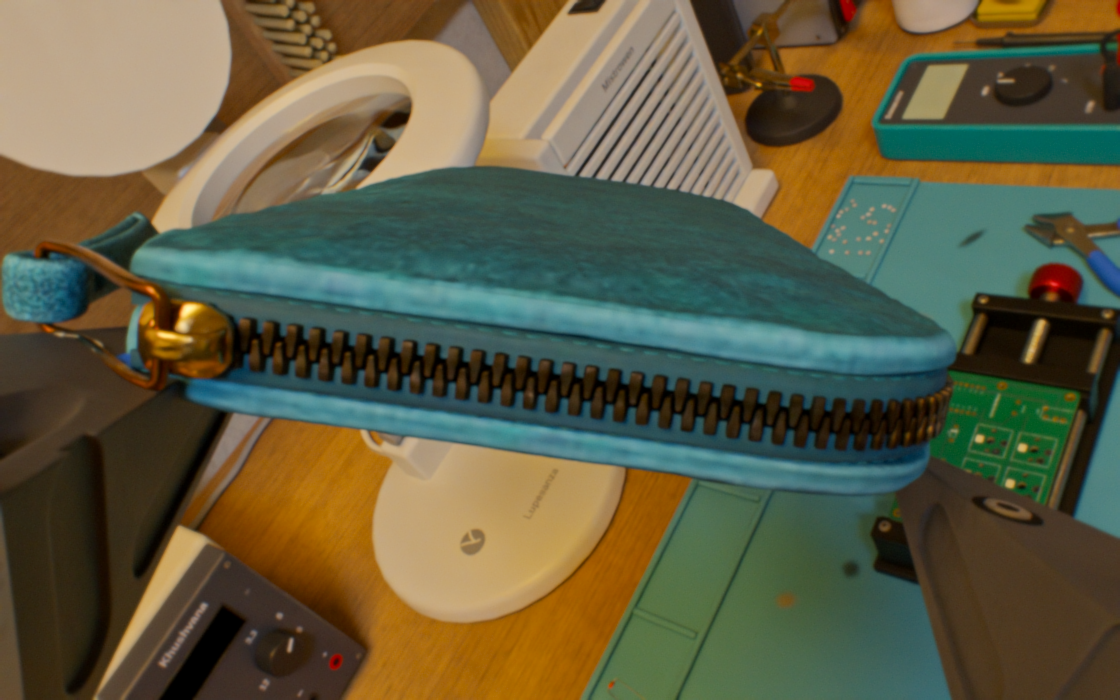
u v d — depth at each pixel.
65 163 0.339
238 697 0.464
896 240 0.560
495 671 0.492
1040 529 0.111
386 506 0.580
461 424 0.097
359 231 0.106
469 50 0.897
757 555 0.467
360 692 0.521
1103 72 0.507
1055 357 0.458
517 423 0.097
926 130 0.573
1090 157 0.530
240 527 0.653
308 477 0.657
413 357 0.094
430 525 0.550
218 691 0.454
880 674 0.406
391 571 0.545
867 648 0.416
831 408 0.094
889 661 0.408
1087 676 0.091
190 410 0.103
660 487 0.522
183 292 0.094
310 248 0.098
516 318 0.094
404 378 0.095
